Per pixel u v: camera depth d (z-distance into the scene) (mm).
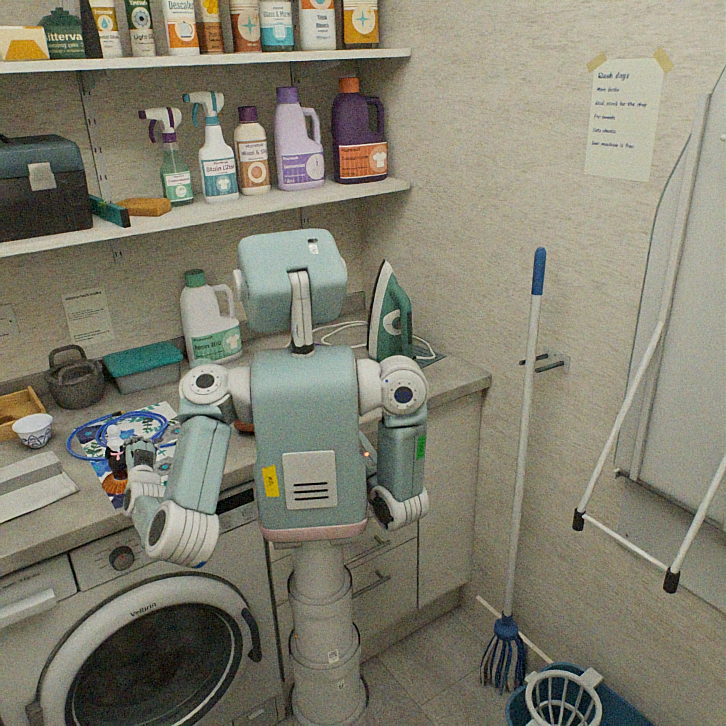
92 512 1253
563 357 1502
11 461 1418
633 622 1549
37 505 1265
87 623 1322
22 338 1629
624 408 1228
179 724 1538
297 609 1149
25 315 1614
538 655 1873
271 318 963
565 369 1507
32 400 1609
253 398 954
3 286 1564
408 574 1895
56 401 1614
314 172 1722
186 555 887
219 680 1571
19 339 1625
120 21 1507
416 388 1009
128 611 1337
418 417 1029
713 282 1107
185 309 1725
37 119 1483
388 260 1998
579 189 1350
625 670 1615
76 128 1533
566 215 1395
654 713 1571
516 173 1480
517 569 1872
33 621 1274
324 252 966
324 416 966
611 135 1255
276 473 998
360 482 1022
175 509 889
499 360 1697
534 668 1906
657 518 1393
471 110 1543
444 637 2069
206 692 1569
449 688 1905
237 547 1499
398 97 1753
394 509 1083
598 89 1252
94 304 1696
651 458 1311
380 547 1714
